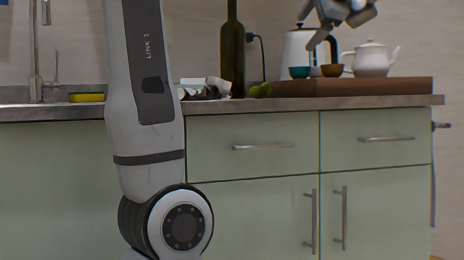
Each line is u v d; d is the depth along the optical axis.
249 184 1.379
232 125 1.354
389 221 1.530
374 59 1.573
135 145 0.912
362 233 1.502
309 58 1.764
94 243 1.257
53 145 1.213
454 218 2.305
